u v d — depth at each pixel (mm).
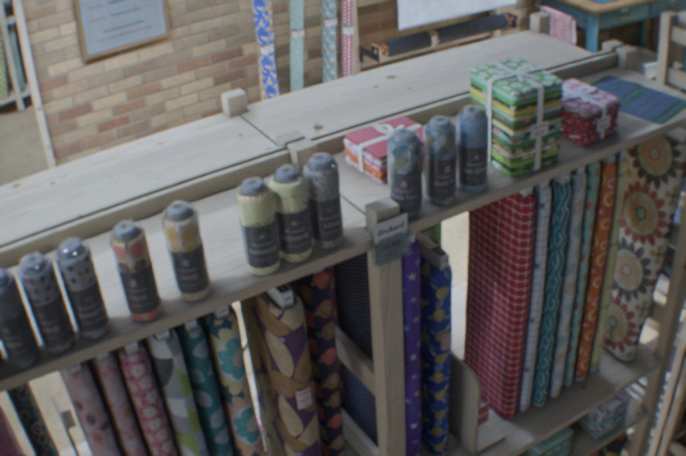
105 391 1270
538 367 1904
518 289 1720
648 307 1995
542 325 1836
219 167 1454
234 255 1278
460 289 2398
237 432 1456
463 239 4447
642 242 1936
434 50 5267
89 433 1281
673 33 2207
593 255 1822
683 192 2528
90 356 1108
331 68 4634
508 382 1870
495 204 1678
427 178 1350
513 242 1669
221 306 1196
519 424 1926
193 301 1183
